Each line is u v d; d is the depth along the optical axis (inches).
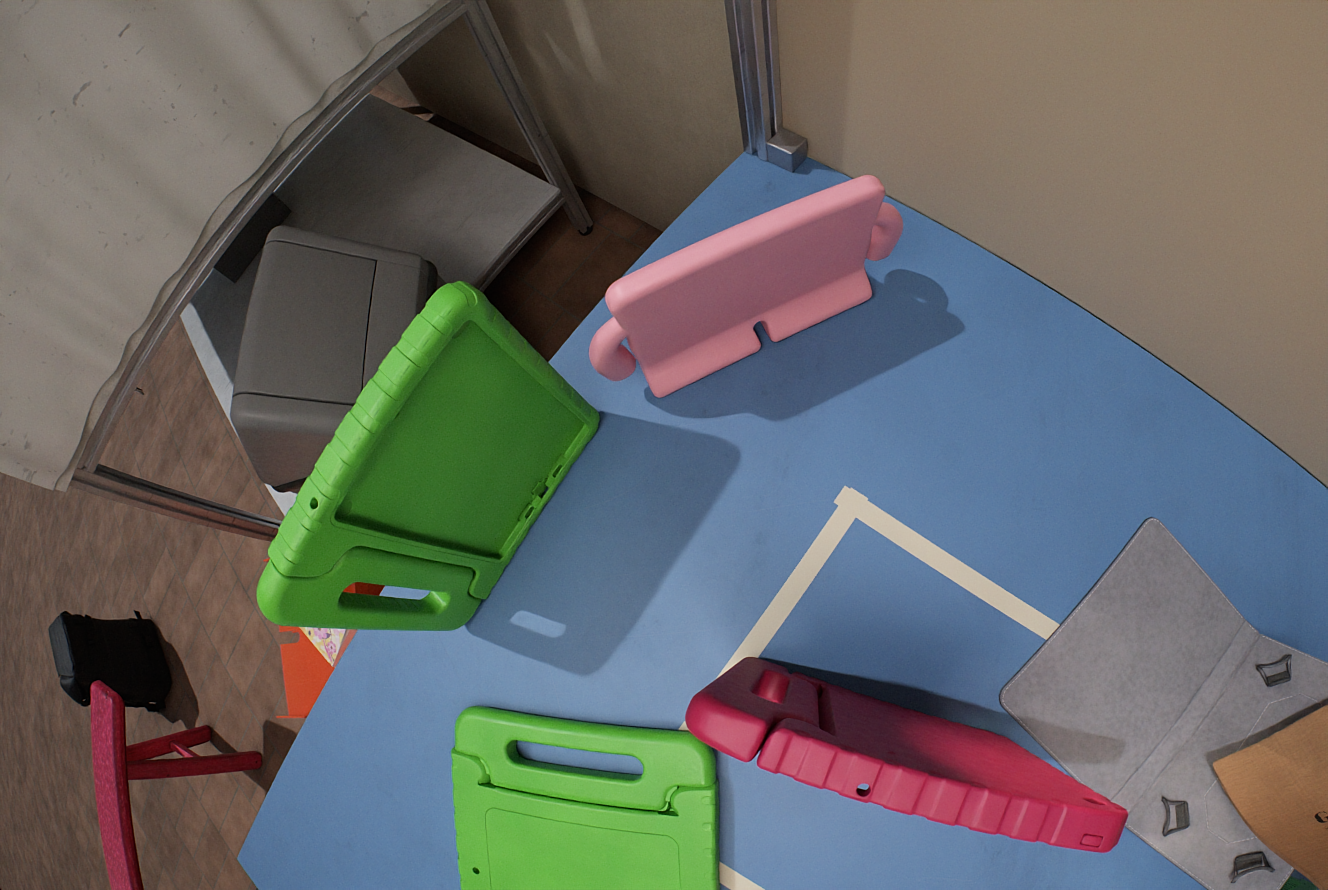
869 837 17.35
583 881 15.58
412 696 18.76
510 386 16.83
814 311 23.92
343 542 11.87
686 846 16.30
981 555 21.17
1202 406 23.27
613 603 20.54
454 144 57.95
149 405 55.86
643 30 34.30
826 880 16.71
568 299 60.03
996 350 24.23
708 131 41.29
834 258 21.02
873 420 23.13
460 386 14.63
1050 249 23.39
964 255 25.98
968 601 20.56
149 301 20.37
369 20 26.05
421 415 13.59
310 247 25.87
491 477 18.01
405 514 14.49
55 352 14.65
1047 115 17.83
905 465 22.47
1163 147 15.75
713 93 36.85
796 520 21.73
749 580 20.92
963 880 16.55
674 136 44.50
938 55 18.42
